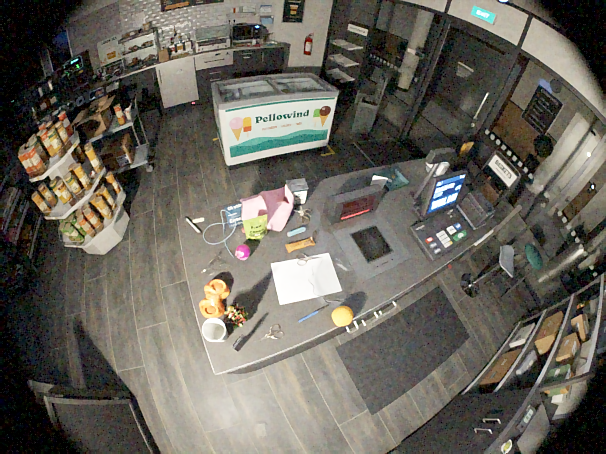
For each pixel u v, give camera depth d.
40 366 0.840
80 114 1.466
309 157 2.823
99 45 1.906
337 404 1.342
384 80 2.591
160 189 2.257
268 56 3.259
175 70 2.717
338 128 3.342
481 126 2.038
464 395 1.224
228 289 0.840
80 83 2.040
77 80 1.958
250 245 0.982
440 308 1.857
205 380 1.320
